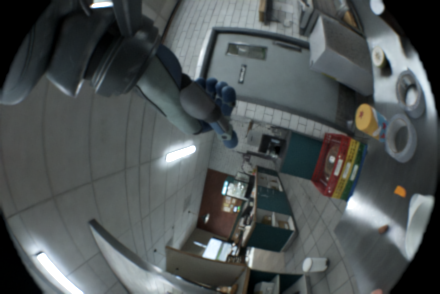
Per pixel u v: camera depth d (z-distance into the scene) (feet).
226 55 5.156
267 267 8.423
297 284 3.498
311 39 3.253
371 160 0.846
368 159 0.901
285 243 6.951
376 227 0.504
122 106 4.932
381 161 0.681
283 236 6.918
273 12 3.891
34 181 1.491
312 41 3.179
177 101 0.331
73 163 3.185
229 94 0.471
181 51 5.375
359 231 0.713
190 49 5.252
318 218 5.263
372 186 0.751
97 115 3.865
